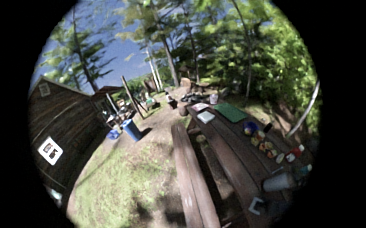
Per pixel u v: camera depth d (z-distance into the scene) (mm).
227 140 457
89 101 2679
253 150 283
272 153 148
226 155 365
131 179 824
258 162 201
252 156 257
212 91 3676
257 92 1661
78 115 1739
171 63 5768
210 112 852
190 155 737
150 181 802
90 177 627
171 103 2654
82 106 2078
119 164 1116
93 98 3030
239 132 463
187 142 915
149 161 1151
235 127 525
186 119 2055
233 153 351
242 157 295
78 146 1332
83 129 1956
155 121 2417
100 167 982
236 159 308
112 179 766
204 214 185
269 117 902
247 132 380
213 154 974
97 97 3438
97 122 3203
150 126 2225
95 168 921
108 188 568
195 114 908
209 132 595
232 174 246
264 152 215
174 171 912
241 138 410
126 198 498
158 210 397
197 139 1355
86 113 2363
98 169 914
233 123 573
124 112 3083
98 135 2758
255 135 357
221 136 512
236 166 272
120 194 534
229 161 321
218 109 853
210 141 513
